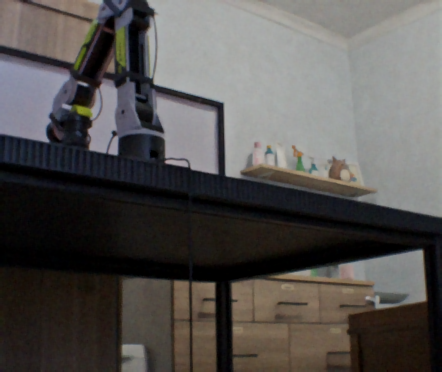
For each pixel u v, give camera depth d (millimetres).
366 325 2631
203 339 2654
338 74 4400
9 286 2025
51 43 2306
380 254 1794
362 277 4107
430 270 1658
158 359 2634
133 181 1091
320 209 1352
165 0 3576
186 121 2483
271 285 2947
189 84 3554
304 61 4204
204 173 1187
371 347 2601
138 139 1239
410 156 3973
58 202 1334
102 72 1488
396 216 1509
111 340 2208
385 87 4207
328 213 1364
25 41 2241
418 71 4008
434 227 1593
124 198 1123
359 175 4169
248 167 3694
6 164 973
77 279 2180
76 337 2130
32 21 2274
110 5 1400
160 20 3523
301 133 4033
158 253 1984
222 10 3838
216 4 3818
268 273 2157
